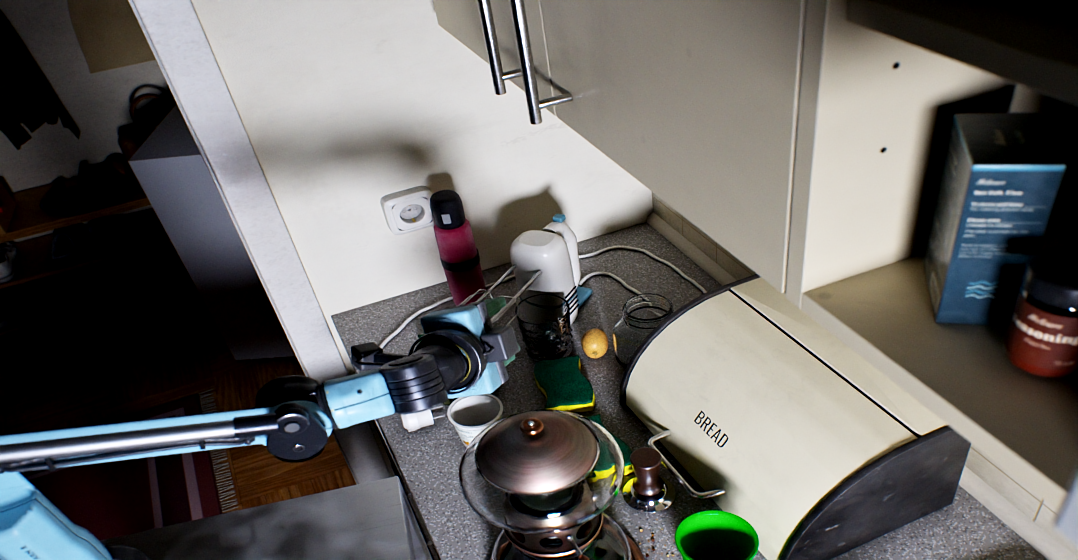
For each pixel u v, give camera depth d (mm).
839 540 993
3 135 2950
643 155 756
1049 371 507
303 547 1081
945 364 531
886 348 549
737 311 1158
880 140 542
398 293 1556
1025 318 494
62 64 2884
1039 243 507
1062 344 488
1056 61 367
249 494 2335
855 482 926
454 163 1436
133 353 2915
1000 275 527
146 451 680
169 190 2347
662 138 709
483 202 1504
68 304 3127
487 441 870
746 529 956
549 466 828
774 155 568
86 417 2670
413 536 1193
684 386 1130
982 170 481
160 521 2284
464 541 1095
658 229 1633
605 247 1610
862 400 998
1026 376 516
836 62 491
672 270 1527
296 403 682
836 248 590
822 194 552
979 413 496
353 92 1298
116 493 2385
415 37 1282
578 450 844
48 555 727
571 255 1440
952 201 526
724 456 1057
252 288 2586
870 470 925
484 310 864
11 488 715
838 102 510
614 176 1575
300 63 1243
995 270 525
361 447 1734
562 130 1475
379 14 1242
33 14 2766
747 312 1153
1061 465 460
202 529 1122
